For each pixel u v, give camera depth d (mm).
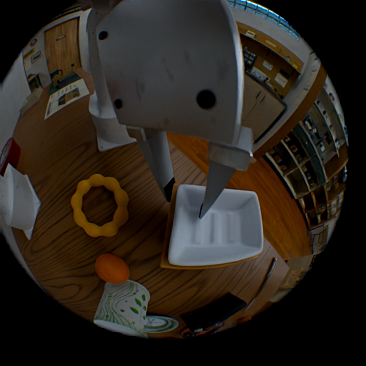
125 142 224
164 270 122
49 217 116
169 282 108
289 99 761
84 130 232
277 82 836
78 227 130
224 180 60
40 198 125
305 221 812
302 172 834
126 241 140
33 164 151
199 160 1169
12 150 97
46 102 280
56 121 232
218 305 55
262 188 1120
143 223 161
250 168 1247
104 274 70
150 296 85
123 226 152
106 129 183
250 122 1280
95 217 148
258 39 554
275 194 1103
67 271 68
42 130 206
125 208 153
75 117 250
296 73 441
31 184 128
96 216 150
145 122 54
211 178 66
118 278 74
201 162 1161
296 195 1021
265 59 741
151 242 146
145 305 53
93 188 172
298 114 505
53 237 98
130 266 117
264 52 663
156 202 182
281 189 1169
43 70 839
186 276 117
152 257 133
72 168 180
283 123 741
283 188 1187
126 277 83
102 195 170
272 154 1364
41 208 116
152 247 142
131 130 82
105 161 203
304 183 932
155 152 94
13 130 164
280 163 1239
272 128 1029
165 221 168
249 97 1087
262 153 1104
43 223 102
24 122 201
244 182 1122
